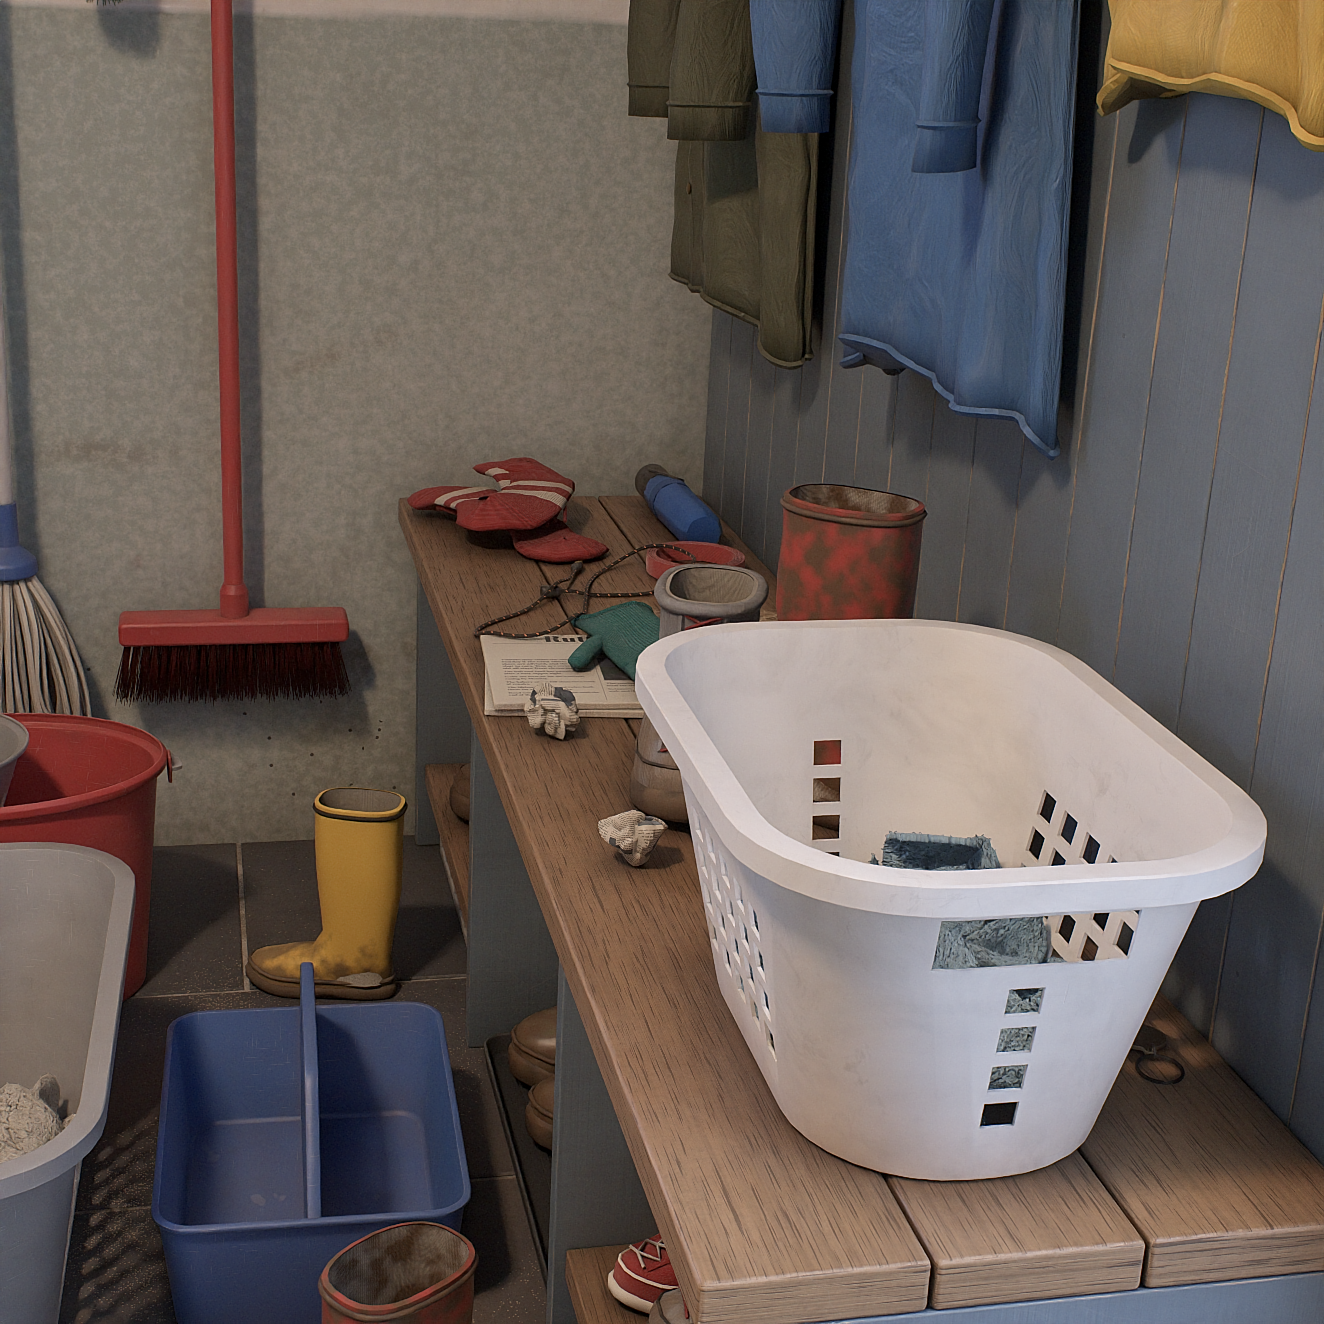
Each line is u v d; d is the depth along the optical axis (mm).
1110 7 1281
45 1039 1940
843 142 1963
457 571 2185
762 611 2101
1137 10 1208
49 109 2262
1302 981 1175
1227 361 1244
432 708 2551
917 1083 1078
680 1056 1234
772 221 1988
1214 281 1255
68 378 2362
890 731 1390
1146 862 1027
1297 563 1169
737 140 1956
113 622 2469
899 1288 1049
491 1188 1891
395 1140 1954
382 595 2532
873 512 1545
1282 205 1175
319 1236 1642
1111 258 1396
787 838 1033
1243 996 1243
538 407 2496
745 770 1366
